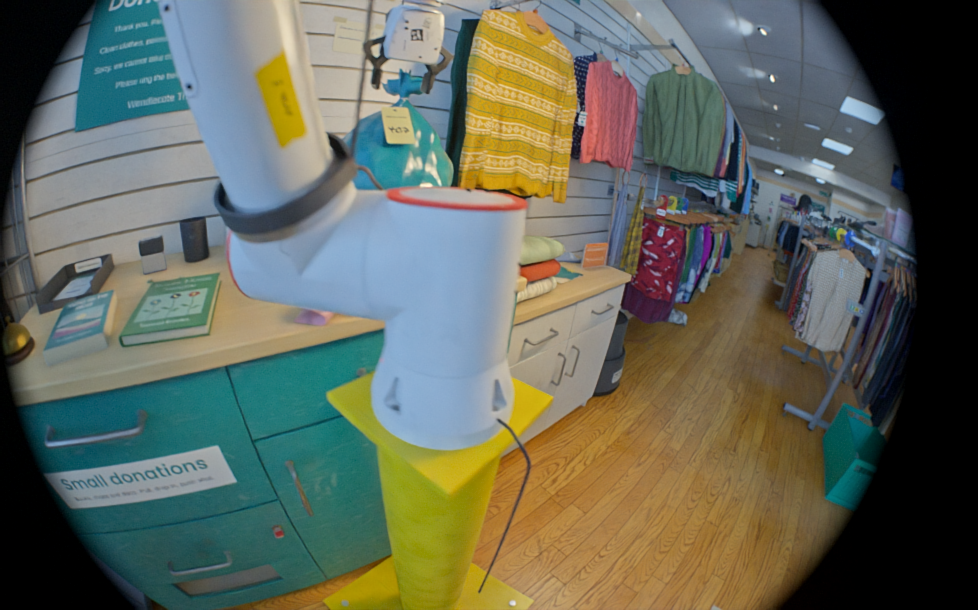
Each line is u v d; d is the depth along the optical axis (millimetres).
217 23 114
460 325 266
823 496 736
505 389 319
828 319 1183
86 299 363
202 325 383
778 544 642
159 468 341
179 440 362
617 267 2239
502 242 254
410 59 509
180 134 614
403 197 252
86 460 244
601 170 1749
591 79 1126
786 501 829
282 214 215
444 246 243
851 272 1026
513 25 859
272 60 152
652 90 1714
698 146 1592
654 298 1896
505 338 303
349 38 788
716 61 2477
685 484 1113
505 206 246
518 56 908
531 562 866
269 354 418
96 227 522
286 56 159
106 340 306
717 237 2415
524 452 288
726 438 1336
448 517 343
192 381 363
